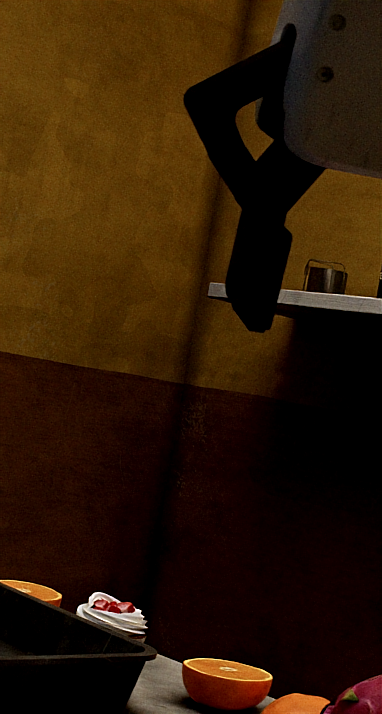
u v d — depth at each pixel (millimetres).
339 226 2129
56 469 2121
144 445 2270
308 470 2103
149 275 2233
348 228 2115
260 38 2316
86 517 2184
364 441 2033
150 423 2276
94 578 2213
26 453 2068
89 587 2207
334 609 2026
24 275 2025
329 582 2041
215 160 434
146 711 906
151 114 2194
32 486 2085
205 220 2324
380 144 426
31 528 2093
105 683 862
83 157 2090
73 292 2106
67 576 2165
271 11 2306
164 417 2301
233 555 2190
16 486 2060
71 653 953
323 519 2067
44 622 986
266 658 2107
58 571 2148
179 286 2293
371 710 798
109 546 2232
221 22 2299
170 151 2238
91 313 2141
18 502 2067
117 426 2215
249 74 424
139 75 2162
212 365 2287
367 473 2020
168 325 2282
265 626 2119
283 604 2099
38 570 2114
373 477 2011
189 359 2328
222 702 923
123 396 2218
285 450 2143
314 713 876
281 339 2183
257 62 423
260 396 2198
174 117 2236
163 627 2280
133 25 2139
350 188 2123
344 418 2067
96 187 2118
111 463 2214
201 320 2321
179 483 2303
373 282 2064
